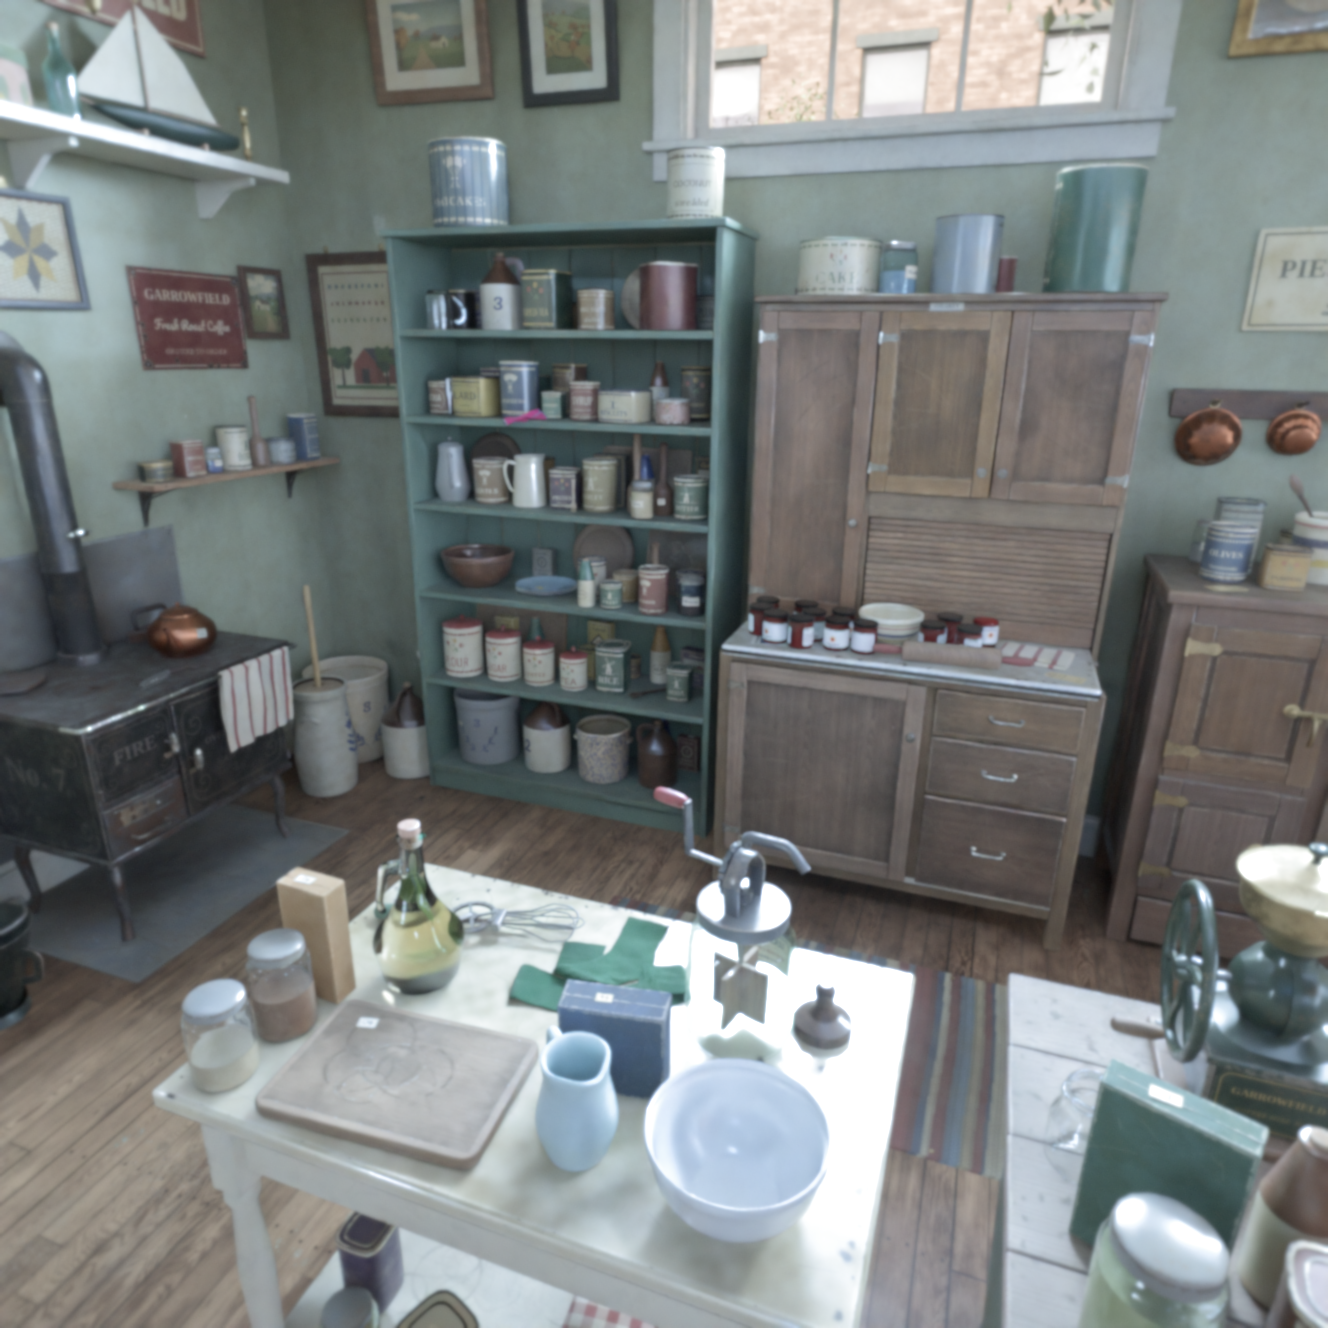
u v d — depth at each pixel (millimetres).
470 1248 1082
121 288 2862
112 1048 2223
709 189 2658
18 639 2688
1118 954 2622
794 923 2745
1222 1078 1035
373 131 3237
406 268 3018
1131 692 2829
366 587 3872
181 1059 2192
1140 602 2842
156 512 3083
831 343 2603
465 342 3324
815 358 2631
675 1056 1195
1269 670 2305
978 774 2529
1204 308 2552
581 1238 949
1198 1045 1005
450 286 3261
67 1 2573
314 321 3532
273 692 2895
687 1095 1042
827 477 2724
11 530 2635
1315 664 2266
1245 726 2364
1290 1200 834
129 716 2493
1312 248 2414
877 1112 1111
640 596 3034
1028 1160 1024
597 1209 981
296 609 3769
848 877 2791
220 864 3012
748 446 3119
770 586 2891
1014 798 2515
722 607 3044
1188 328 2579
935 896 2709
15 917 2358
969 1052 2240
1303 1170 827
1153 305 2320
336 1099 1097
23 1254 1719
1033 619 2662
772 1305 884
